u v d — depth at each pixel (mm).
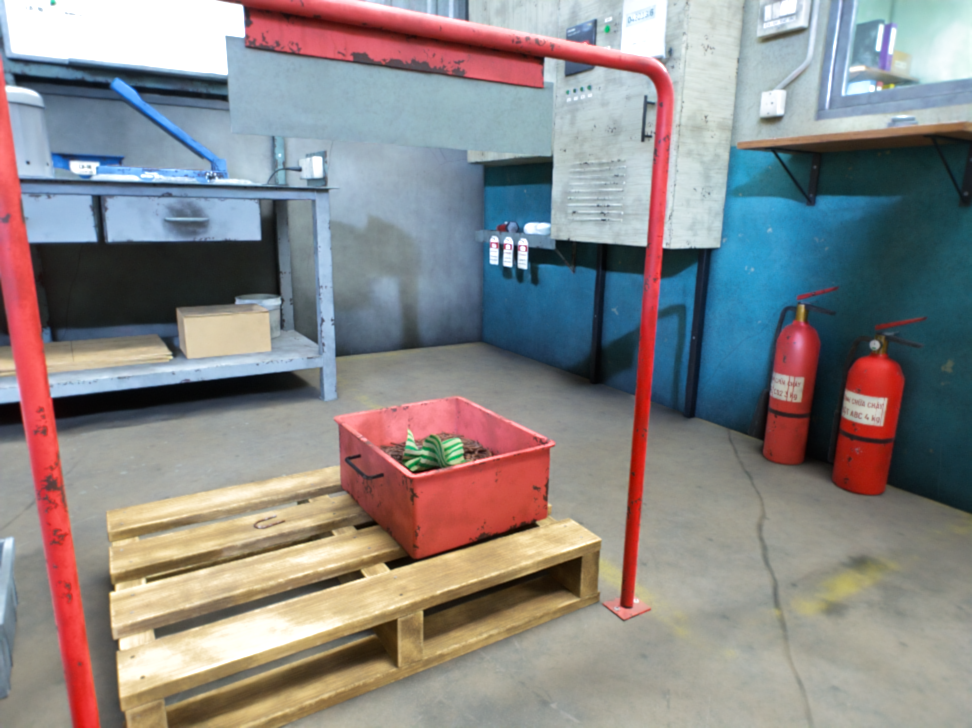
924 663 1074
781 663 1068
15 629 1118
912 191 1654
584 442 2072
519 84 872
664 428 2220
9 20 2243
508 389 2667
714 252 2201
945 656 1092
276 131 726
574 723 935
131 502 1600
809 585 1294
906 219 1673
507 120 878
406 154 3159
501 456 1163
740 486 1758
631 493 1148
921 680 1034
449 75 821
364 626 958
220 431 2112
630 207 2159
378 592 1017
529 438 1291
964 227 1564
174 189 2049
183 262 2738
